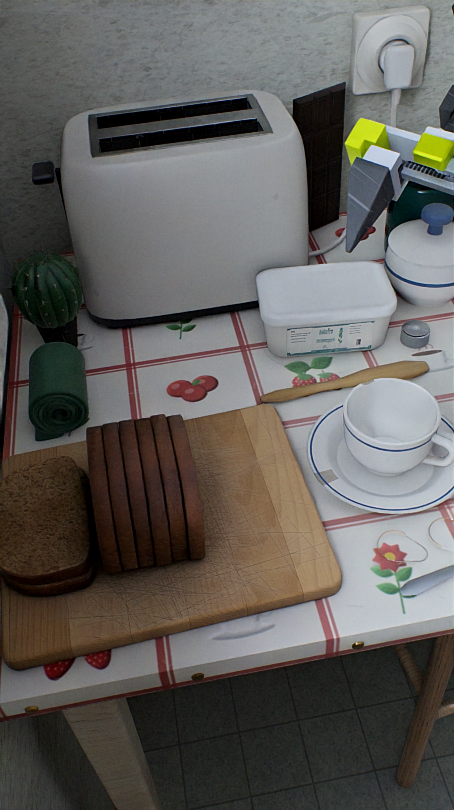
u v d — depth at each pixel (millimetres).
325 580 525
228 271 748
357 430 566
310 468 625
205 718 1212
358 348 725
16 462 629
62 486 575
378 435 631
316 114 801
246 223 715
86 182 670
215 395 699
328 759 1153
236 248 732
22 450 661
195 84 817
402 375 697
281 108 730
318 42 809
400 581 539
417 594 527
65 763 781
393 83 801
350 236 499
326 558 539
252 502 581
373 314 689
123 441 531
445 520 576
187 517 507
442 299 756
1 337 345
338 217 916
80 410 651
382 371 701
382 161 497
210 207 697
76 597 528
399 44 789
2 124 810
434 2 801
